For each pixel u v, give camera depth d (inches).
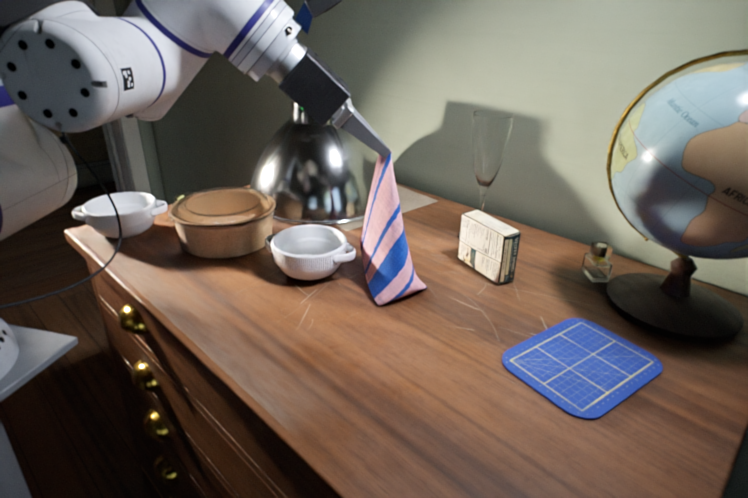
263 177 39.82
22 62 17.31
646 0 30.33
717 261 31.79
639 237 34.70
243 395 21.58
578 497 17.53
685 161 21.97
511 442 19.62
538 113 37.19
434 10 40.93
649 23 30.56
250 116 65.63
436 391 22.10
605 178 35.13
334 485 17.67
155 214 35.72
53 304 83.19
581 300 29.47
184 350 24.89
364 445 19.28
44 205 28.85
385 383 22.48
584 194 36.54
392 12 44.03
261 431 20.74
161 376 32.47
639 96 26.62
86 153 133.69
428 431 20.00
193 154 81.28
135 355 35.81
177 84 23.71
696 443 19.92
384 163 28.16
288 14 23.11
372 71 47.80
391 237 28.03
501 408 21.27
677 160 22.23
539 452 19.23
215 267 31.98
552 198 38.42
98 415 61.30
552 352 24.66
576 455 19.16
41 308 82.05
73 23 17.63
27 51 17.13
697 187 21.84
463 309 28.22
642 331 26.77
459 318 27.38
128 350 36.89
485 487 17.76
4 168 25.86
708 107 21.73
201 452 31.02
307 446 19.17
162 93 22.48
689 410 21.55
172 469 37.74
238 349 24.43
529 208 40.10
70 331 76.56
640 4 30.61
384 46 45.82
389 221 28.05
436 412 20.95
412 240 36.50
